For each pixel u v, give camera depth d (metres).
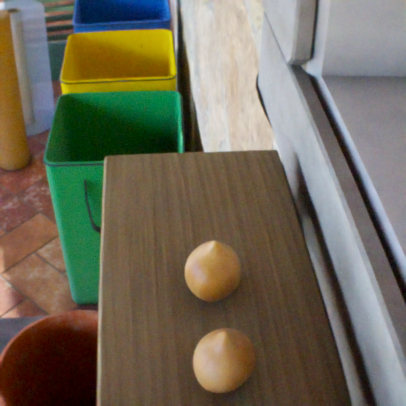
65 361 0.604
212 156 0.595
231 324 0.445
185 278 0.454
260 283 0.475
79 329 0.592
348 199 0.475
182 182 0.564
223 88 1.175
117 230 0.515
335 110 0.572
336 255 0.487
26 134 2.385
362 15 0.582
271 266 0.489
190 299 0.462
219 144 1.273
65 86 1.888
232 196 0.551
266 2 0.702
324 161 0.515
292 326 0.444
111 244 0.503
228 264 0.435
